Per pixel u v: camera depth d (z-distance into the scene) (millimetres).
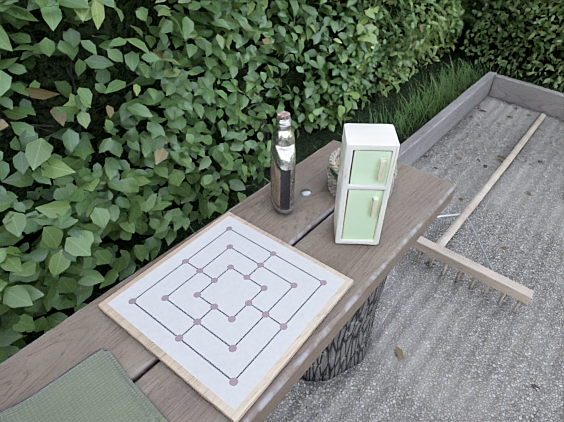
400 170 929
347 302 646
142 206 1109
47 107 875
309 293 643
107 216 949
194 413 512
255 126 1367
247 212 806
